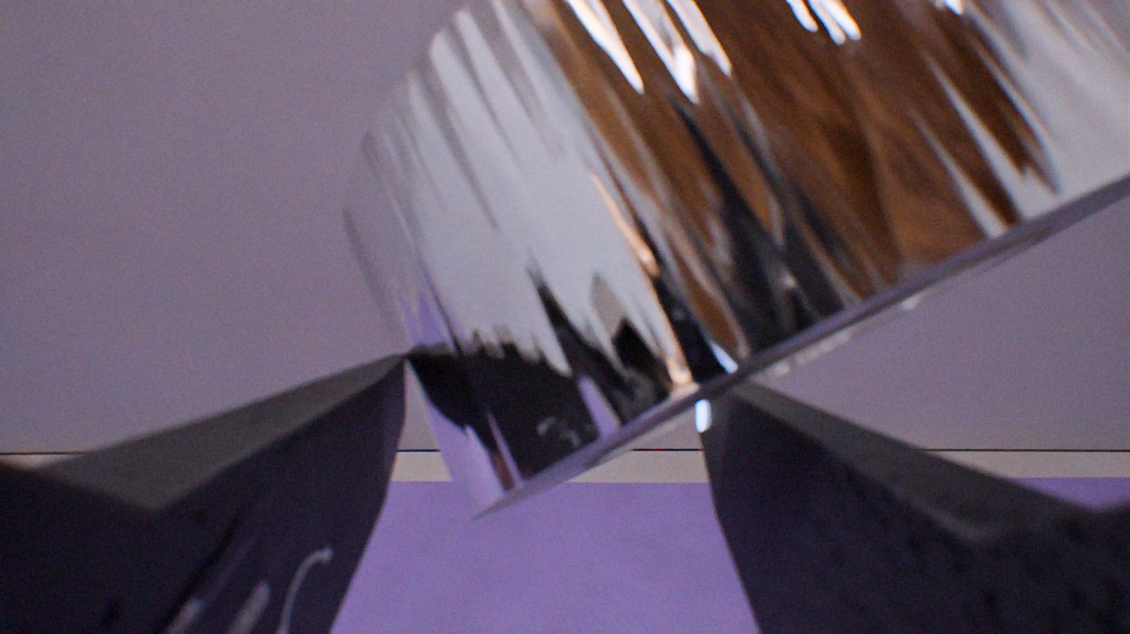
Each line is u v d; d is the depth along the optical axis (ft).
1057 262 1.339
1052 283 1.367
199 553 0.179
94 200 1.142
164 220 1.169
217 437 0.209
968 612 0.167
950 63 0.221
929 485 0.197
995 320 1.410
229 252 1.210
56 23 0.992
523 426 0.264
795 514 0.245
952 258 0.210
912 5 0.226
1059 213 0.248
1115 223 1.298
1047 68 0.225
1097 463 1.615
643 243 0.231
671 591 1.265
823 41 0.224
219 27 1.007
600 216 0.238
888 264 0.207
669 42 0.233
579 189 0.241
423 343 0.311
